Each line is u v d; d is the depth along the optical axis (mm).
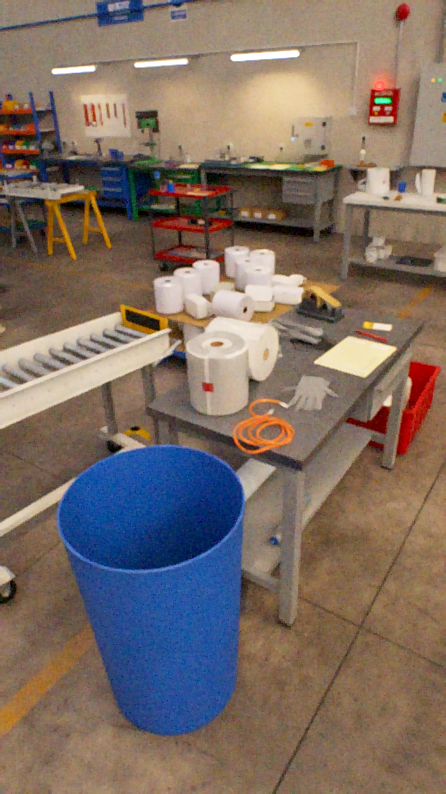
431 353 3900
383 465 2758
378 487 2638
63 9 7972
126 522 1747
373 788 1506
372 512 2486
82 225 8036
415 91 5872
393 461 2748
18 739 1655
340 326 2374
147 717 1608
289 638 1934
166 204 8294
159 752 1611
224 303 3458
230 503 1606
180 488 1728
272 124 6951
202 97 7337
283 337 2270
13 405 1941
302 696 1747
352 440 2682
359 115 6308
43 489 2711
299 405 1789
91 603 1389
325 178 6491
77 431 3164
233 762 1580
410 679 1783
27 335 4446
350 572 2186
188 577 1280
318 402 1803
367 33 5885
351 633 1943
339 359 2090
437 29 5509
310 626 1974
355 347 2179
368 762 1566
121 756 1604
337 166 6536
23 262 6382
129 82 7887
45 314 4853
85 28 7903
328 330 2340
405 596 2074
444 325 4334
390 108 6007
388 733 1635
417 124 5835
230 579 1424
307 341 2218
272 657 1872
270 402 1828
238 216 7352
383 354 2115
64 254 6630
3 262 6418
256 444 1615
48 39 8372
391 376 2179
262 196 7485
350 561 2237
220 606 1427
